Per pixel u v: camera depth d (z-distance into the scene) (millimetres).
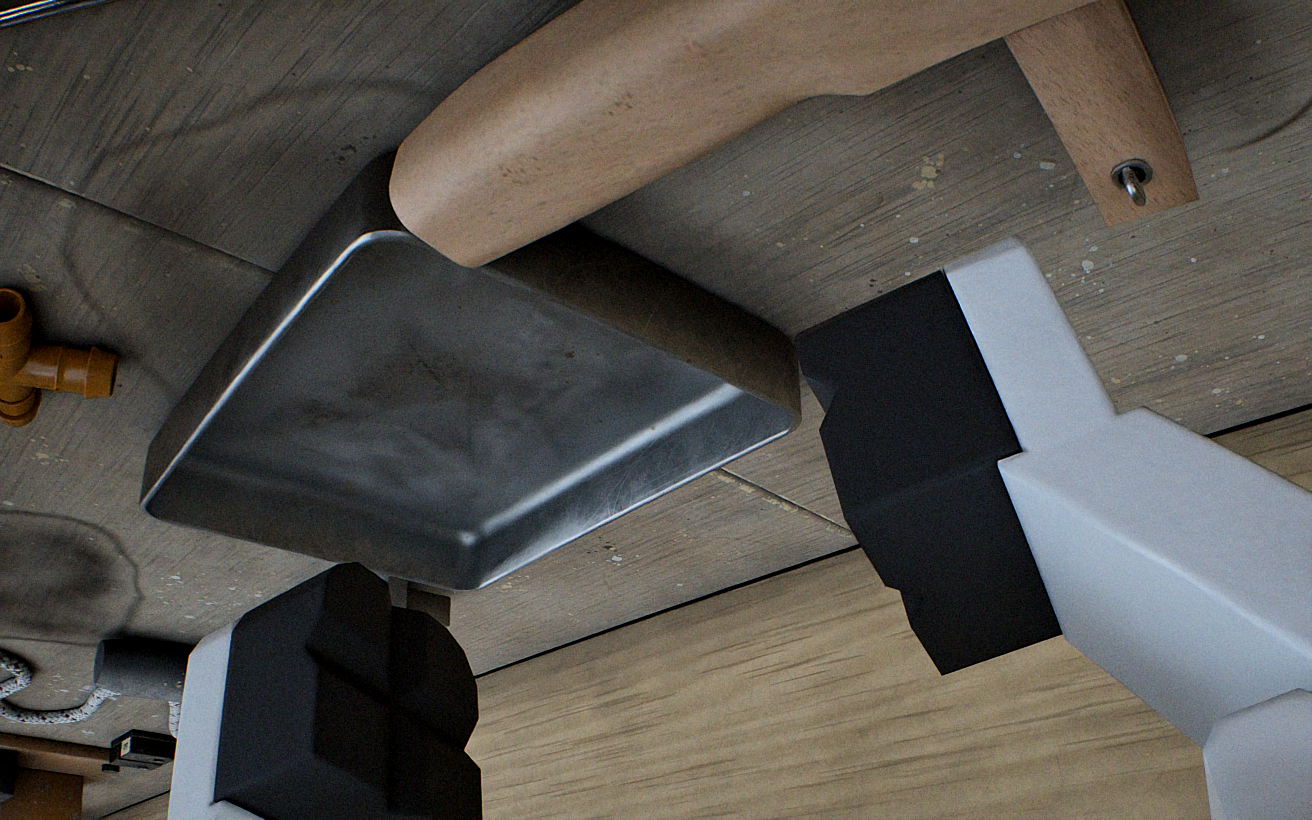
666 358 334
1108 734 409
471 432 374
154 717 761
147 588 508
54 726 774
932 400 54
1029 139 242
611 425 375
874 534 55
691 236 280
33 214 238
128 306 285
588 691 617
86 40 187
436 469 400
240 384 284
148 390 332
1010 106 231
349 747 68
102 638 578
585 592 551
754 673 535
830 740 498
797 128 239
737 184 259
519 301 299
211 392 300
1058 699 425
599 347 326
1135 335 328
